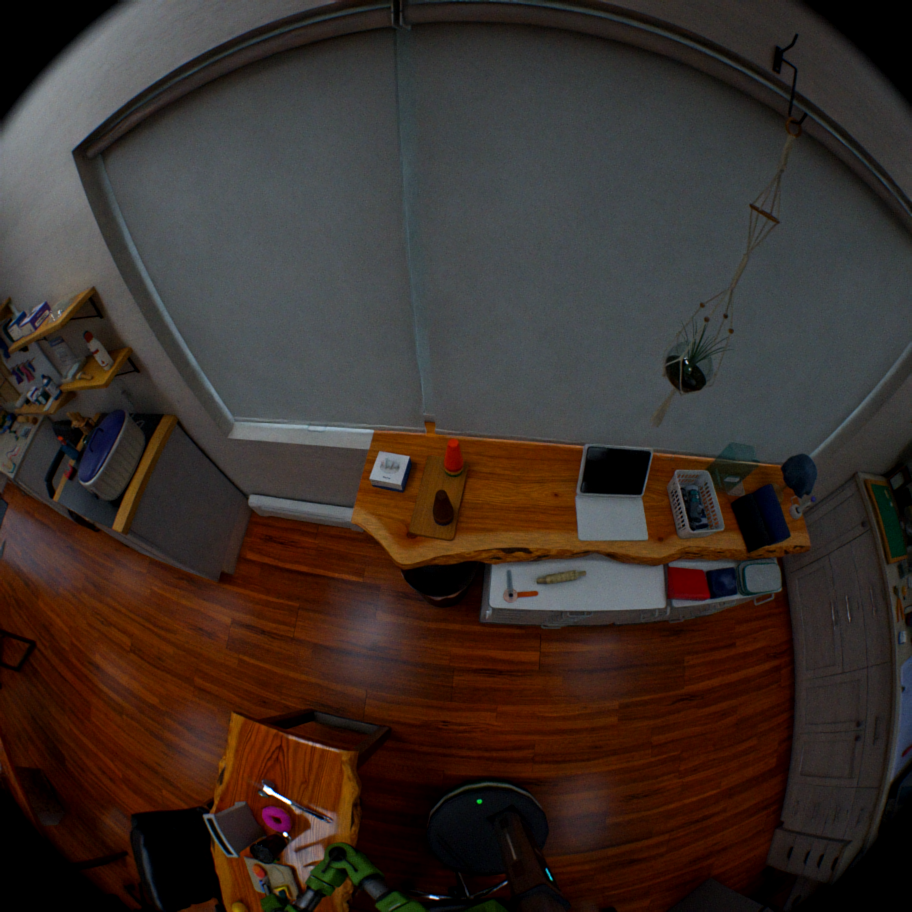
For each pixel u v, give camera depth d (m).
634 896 0.601
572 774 1.185
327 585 1.738
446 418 1.264
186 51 0.170
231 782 0.598
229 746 0.676
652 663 1.491
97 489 0.865
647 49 0.248
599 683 1.458
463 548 1.118
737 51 0.154
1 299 0.455
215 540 1.570
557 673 1.503
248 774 0.631
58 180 0.255
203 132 0.399
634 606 1.081
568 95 0.389
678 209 0.544
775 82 0.177
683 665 1.462
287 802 0.587
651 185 0.516
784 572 1.689
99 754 0.784
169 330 0.898
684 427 1.164
